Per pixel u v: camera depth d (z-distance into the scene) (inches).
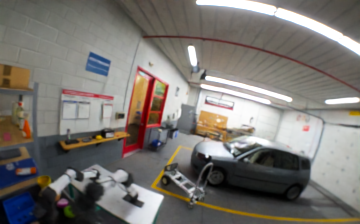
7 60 21.87
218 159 98.49
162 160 137.45
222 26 69.27
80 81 60.28
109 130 84.51
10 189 14.20
